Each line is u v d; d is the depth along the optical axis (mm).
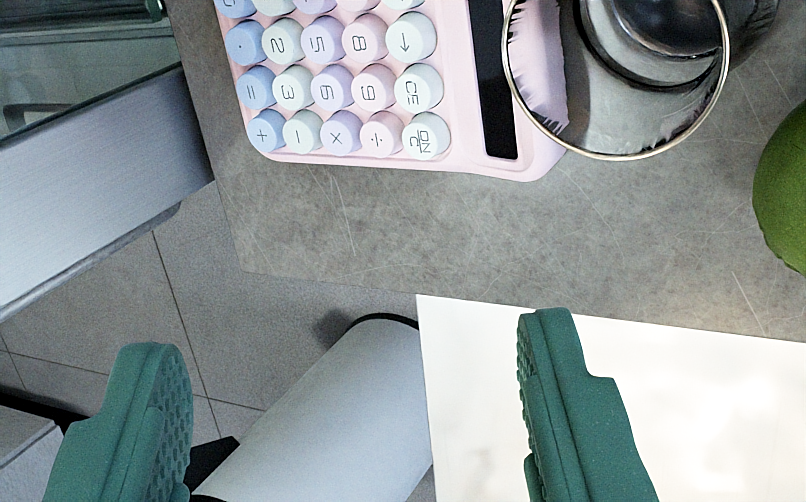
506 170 323
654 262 336
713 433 418
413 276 401
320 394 1498
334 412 1460
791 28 272
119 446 154
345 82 342
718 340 393
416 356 1616
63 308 2301
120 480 147
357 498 1382
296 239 428
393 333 1651
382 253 404
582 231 345
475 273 382
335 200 403
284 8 338
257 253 447
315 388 1518
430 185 371
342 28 336
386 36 319
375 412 1487
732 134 297
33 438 2359
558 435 148
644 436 440
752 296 322
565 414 152
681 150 309
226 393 2117
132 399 164
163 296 2054
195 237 1892
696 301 335
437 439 519
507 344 456
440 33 315
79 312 2272
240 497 1293
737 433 411
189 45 401
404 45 317
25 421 2427
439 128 332
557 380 160
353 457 1410
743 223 311
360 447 1429
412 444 1517
